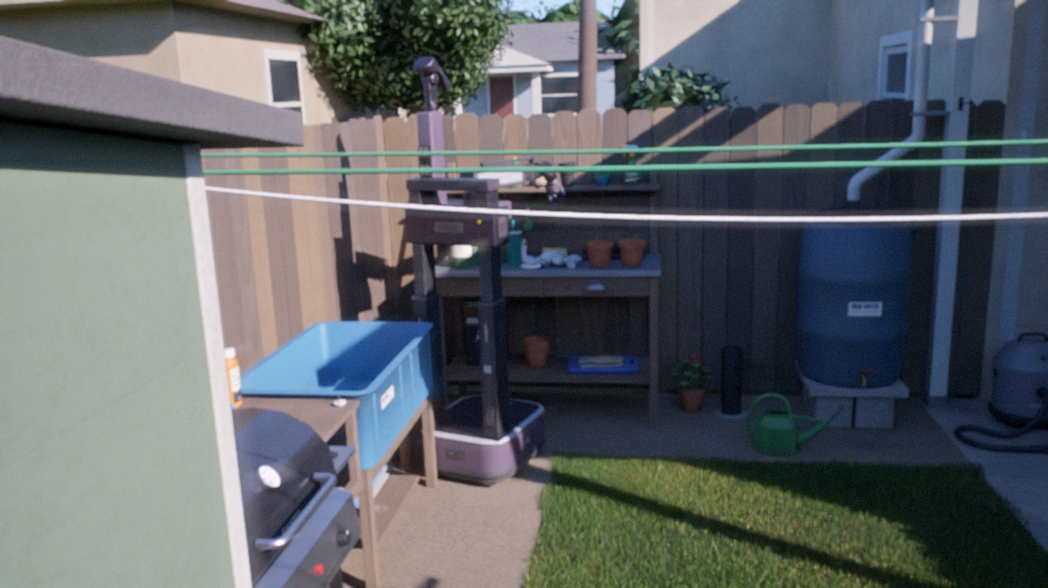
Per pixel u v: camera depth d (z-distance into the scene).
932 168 4.775
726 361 4.817
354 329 4.031
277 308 3.709
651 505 3.852
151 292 0.461
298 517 2.009
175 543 0.484
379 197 5.093
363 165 4.812
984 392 5.011
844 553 3.435
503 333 3.992
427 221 3.944
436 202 4.046
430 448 4.083
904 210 4.846
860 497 3.889
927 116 4.718
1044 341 4.537
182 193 0.491
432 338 4.104
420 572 3.404
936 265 4.815
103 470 0.420
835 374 4.568
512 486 4.116
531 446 4.298
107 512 0.423
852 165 0.783
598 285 4.604
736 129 4.876
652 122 5.377
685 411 4.974
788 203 4.927
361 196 4.779
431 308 4.075
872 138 4.784
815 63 9.337
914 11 6.277
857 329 4.460
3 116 0.359
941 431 4.580
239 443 2.158
